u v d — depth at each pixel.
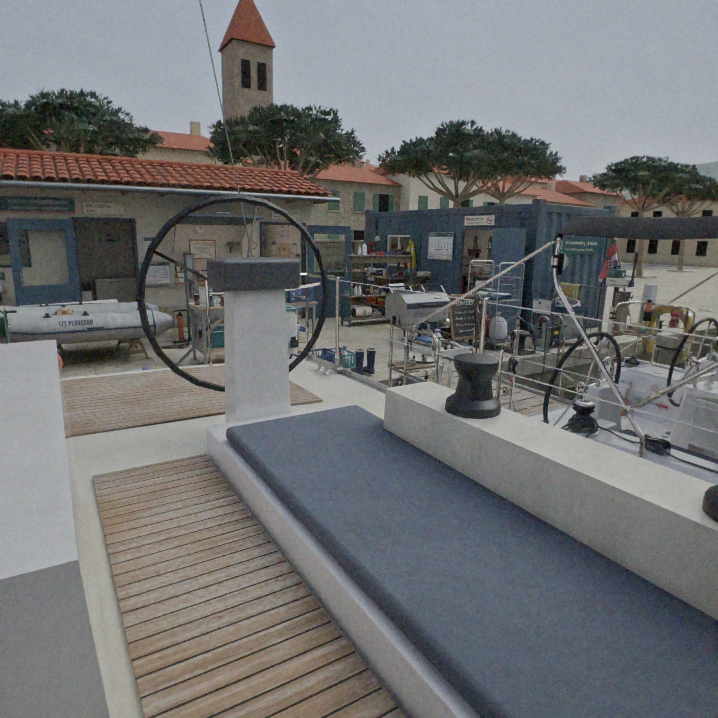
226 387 2.178
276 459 1.619
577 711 0.749
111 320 6.839
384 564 1.102
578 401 2.910
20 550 0.485
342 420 1.978
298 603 1.197
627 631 0.911
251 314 2.044
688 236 2.362
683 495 1.067
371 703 0.934
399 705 0.954
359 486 1.452
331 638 1.091
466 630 0.914
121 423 2.334
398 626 0.976
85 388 2.844
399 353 8.057
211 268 2.010
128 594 1.209
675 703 0.760
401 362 4.040
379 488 1.443
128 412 2.483
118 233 11.473
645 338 5.791
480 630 0.914
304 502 1.358
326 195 10.739
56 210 8.472
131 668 1.015
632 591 1.019
